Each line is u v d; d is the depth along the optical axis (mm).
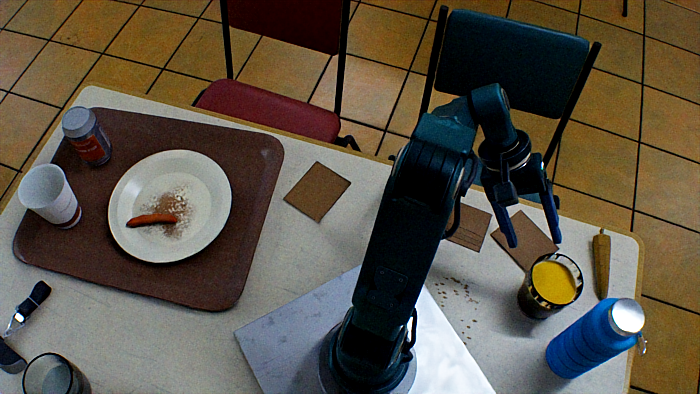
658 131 1955
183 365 864
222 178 998
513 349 859
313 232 968
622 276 908
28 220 973
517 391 827
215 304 889
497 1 2296
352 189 1007
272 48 2190
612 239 942
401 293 572
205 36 2239
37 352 876
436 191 498
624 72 2096
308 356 851
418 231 533
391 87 2075
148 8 2341
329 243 958
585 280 908
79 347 880
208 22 2278
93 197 1013
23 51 2259
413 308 581
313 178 1015
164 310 908
